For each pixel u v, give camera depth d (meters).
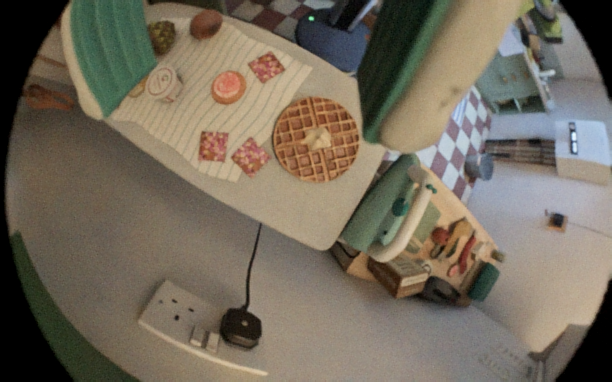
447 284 0.656
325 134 0.364
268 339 0.204
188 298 0.181
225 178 0.370
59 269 0.052
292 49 0.359
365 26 0.972
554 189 0.727
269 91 0.364
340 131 0.392
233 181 0.375
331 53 0.962
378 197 0.417
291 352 0.198
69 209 0.116
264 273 0.375
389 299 0.568
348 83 0.396
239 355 0.145
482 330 0.541
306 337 0.243
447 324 0.512
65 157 0.154
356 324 0.340
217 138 0.349
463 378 0.187
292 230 0.415
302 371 0.170
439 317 0.562
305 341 0.233
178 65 0.307
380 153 0.434
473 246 0.782
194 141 0.346
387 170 0.457
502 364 0.219
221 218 0.507
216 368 0.120
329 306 0.371
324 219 0.427
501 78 1.116
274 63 0.349
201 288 0.227
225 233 0.441
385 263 0.528
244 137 0.368
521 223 1.000
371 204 0.419
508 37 0.639
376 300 0.515
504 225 1.171
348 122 0.394
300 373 0.165
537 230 0.812
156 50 0.245
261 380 0.132
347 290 0.500
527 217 0.956
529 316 0.529
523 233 0.945
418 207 0.335
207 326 0.160
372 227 0.395
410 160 0.422
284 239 0.651
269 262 0.435
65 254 0.073
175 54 0.298
